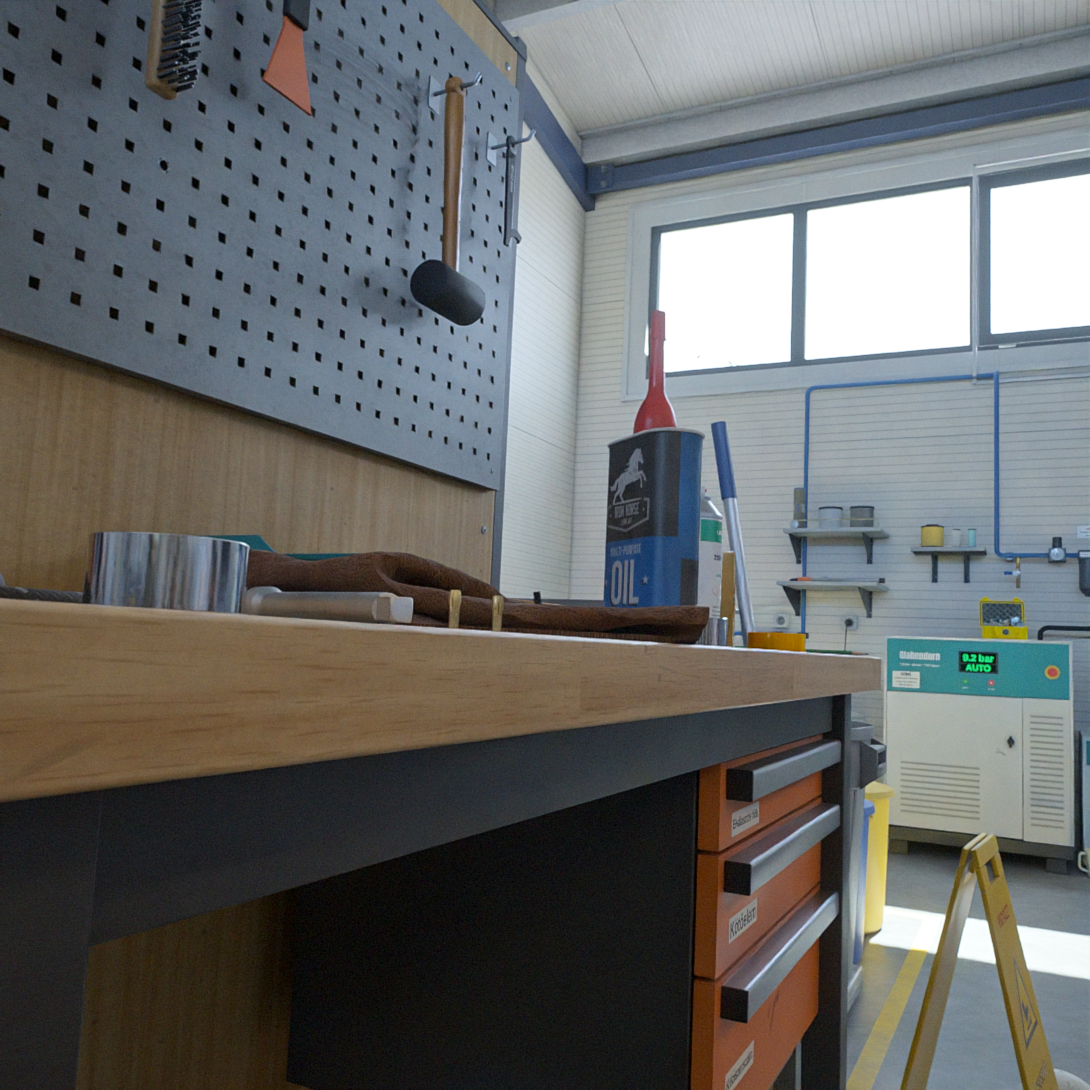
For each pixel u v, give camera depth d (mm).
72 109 817
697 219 6226
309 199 1081
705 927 803
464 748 432
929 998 1670
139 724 222
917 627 5371
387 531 1237
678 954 808
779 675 760
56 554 821
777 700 754
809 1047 1153
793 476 5766
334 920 961
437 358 1308
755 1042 904
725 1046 819
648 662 508
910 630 5385
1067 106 5235
